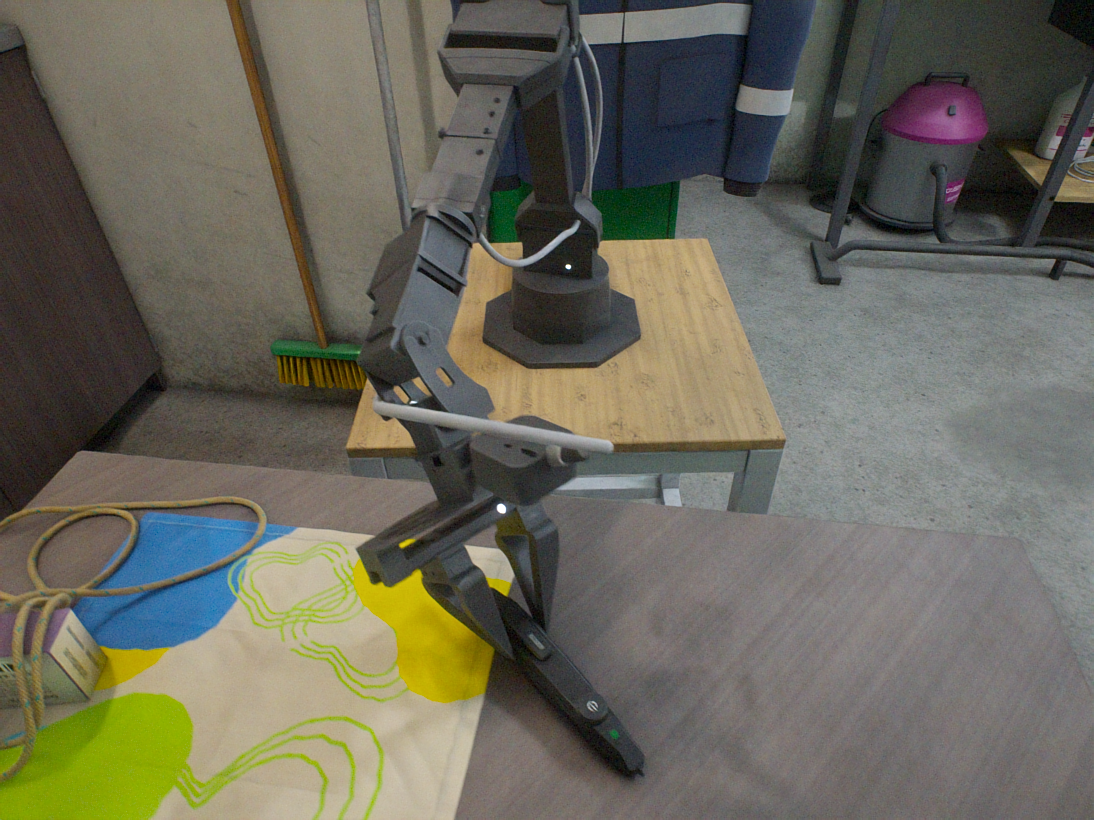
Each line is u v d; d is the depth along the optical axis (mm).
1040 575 1432
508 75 546
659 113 1228
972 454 1704
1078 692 464
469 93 550
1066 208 2740
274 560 559
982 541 562
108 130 1507
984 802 414
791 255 2488
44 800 423
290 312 1741
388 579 416
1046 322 2135
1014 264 2410
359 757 440
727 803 416
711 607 519
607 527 580
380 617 517
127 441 1795
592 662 487
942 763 431
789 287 2320
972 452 1709
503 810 415
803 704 462
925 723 451
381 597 530
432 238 478
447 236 487
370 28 1214
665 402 823
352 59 1343
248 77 1346
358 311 1710
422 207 487
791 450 1726
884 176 2537
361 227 1566
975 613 511
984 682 471
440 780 428
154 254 1691
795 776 427
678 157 1280
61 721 460
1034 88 2627
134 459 652
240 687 476
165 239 1659
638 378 859
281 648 498
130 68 1416
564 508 596
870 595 525
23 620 443
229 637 506
